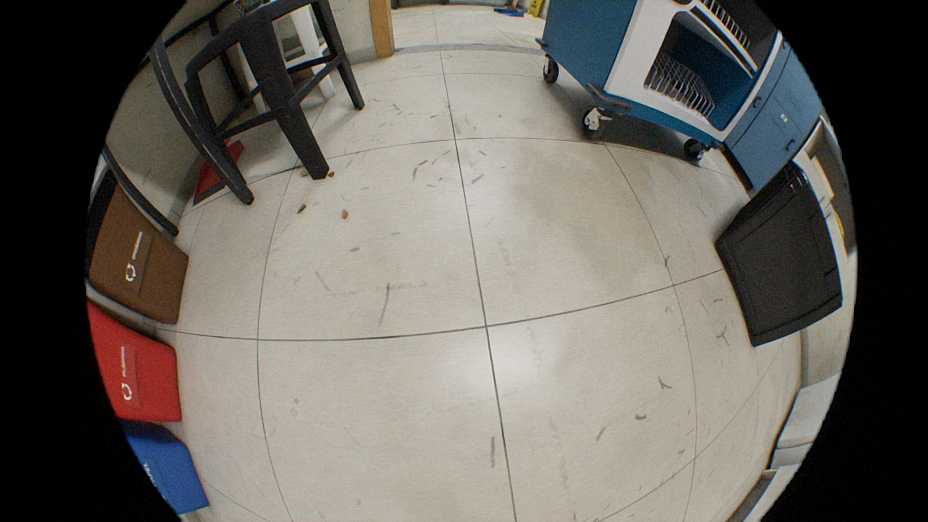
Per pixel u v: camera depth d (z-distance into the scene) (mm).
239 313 346
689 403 313
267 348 329
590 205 493
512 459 291
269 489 199
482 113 611
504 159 531
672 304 406
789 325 202
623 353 365
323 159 470
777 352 328
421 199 471
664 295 414
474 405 327
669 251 461
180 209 429
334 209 455
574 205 488
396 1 1864
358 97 574
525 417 321
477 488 267
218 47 111
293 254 409
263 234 424
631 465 271
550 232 456
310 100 669
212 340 310
